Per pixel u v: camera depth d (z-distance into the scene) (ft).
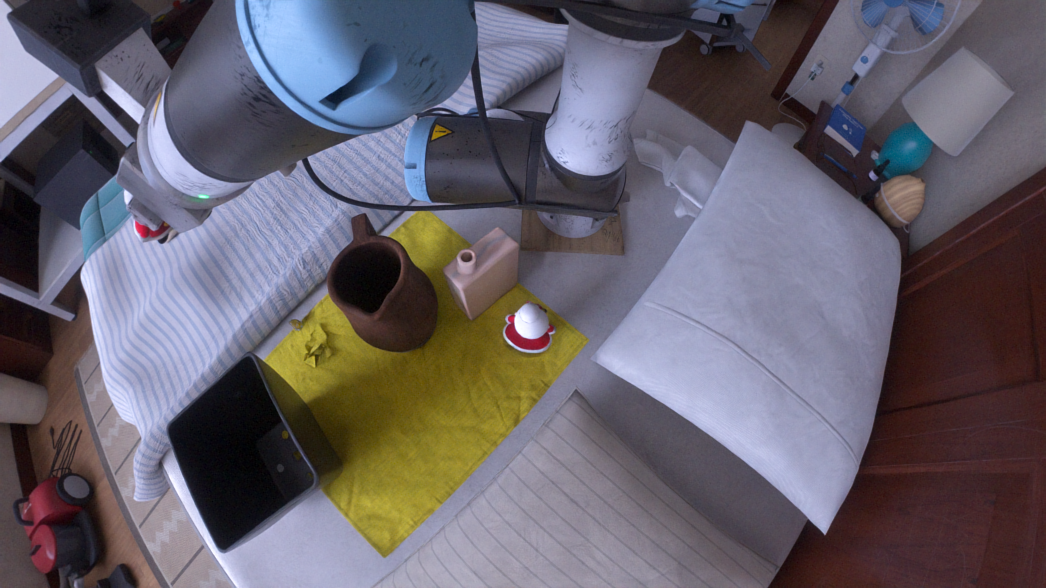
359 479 1.565
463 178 0.909
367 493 1.539
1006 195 1.090
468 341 1.857
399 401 1.730
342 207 2.116
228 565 1.290
